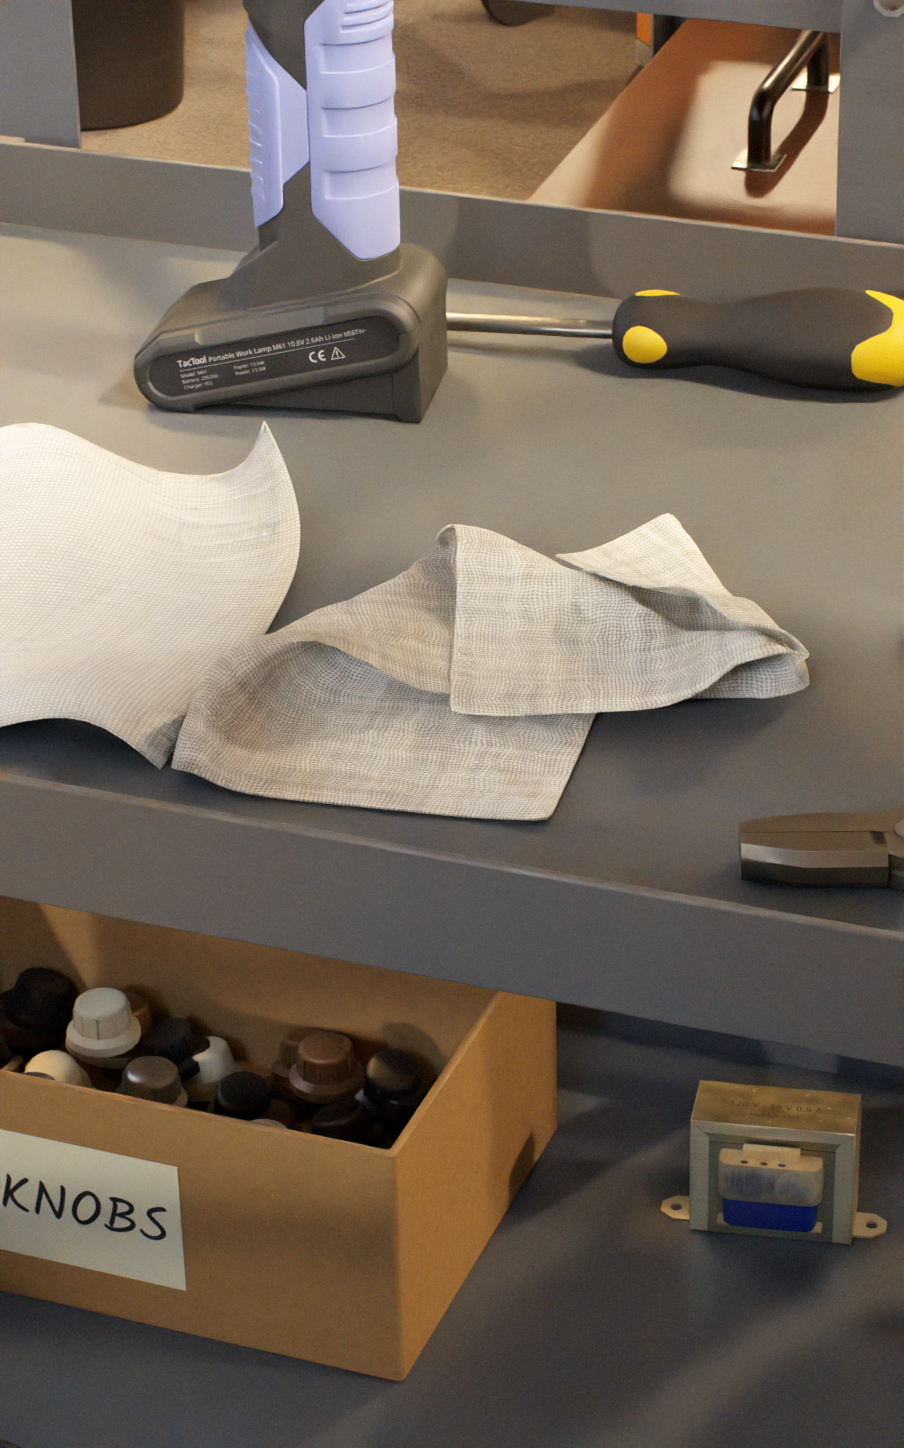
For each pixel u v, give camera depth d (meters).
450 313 1.152
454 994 1.262
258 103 1.070
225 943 1.288
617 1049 1.319
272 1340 1.167
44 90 1.287
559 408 1.111
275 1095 1.276
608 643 0.962
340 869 0.833
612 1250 1.214
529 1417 1.139
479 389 1.125
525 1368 1.161
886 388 1.112
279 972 1.285
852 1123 1.197
